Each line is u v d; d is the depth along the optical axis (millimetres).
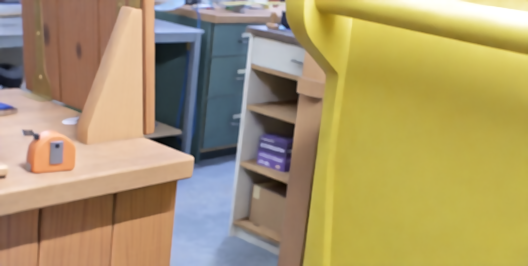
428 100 1607
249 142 3527
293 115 3344
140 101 1466
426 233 1645
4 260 1201
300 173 2560
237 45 4607
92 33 1537
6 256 1202
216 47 4483
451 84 1560
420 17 1448
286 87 3622
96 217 1316
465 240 1571
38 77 1702
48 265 1267
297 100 3662
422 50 1606
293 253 2621
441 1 1431
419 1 1458
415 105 1633
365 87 1734
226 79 4612
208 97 4540
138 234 1398
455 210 1583
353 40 1747
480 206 1536
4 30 3572
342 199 1822
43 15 1640
